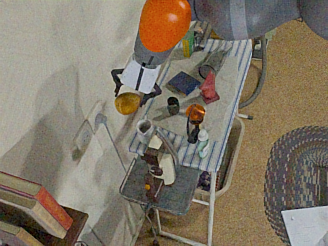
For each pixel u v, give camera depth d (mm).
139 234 1936
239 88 1385
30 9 797
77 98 1065
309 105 2362
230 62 1481
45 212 771
